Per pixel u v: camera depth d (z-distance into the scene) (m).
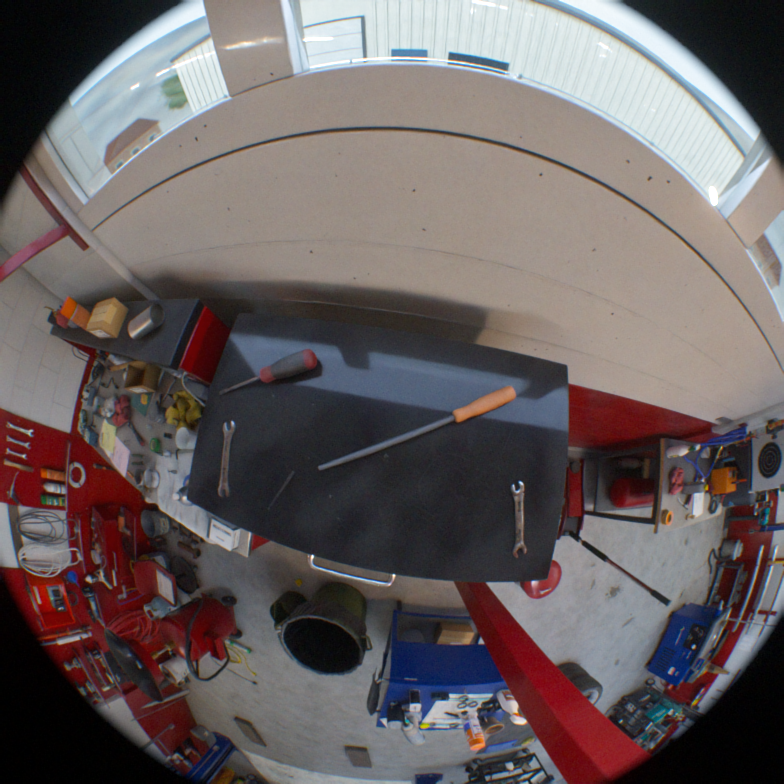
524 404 0.403
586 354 0.568
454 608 1.532
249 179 0.263
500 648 0.373
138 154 0.135
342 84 0.138
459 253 0.384
